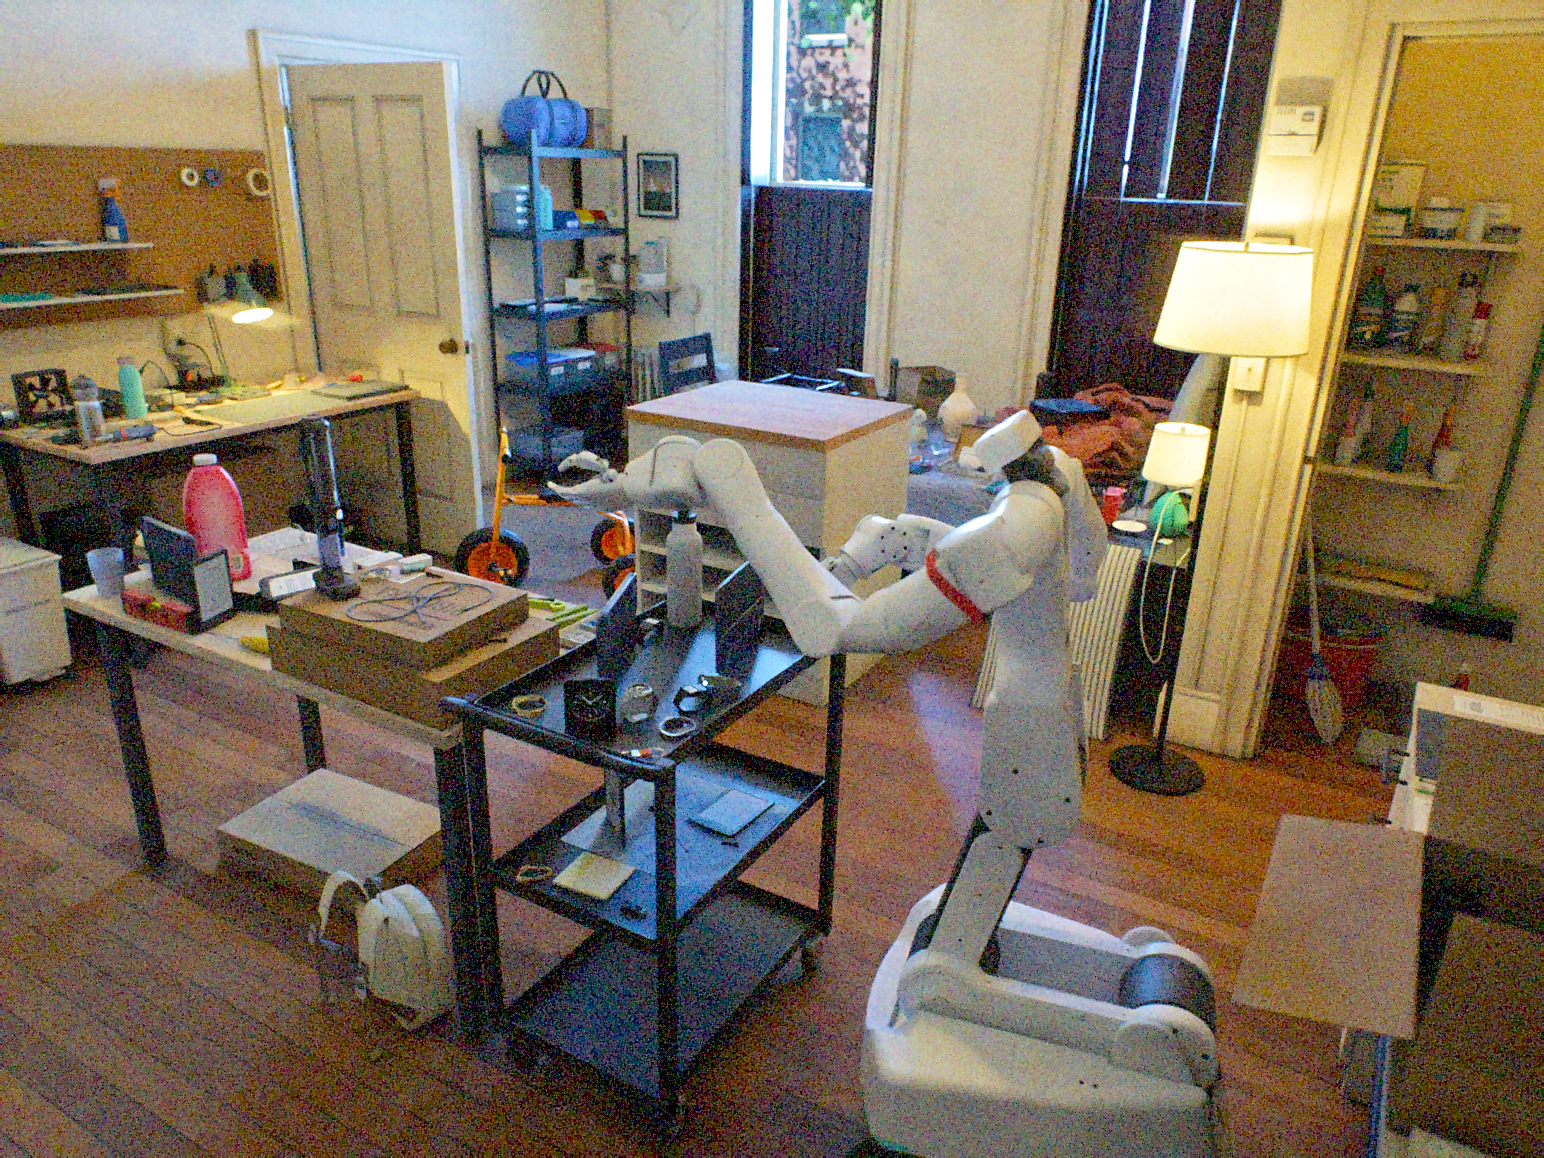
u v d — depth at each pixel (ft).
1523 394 11.483
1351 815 10.333
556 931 8.488
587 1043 6.951
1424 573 12.442
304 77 14.830
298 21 15.020
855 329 20.337
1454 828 4.947
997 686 5.369
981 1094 5.563
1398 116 11.315
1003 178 17.501
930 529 6.711
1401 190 11.123
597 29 20.063
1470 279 11.419
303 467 16.543
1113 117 17.028
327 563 6.960
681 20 19.507
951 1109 5.602
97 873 9.016
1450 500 12.110
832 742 7.452
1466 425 11.823
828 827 7.694
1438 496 12.158
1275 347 8.902
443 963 7.459
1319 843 5.004
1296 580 13.179
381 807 9.447
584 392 21.514
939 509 14.214
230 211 14.659
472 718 5.840
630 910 6.392
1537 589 11.944
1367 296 11.649
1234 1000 4.080
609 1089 7.059
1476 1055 3.666
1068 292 18.183
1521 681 12.288
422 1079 7.096
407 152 14.366
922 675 12.943
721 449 5.428
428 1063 7.222
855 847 9.638
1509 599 12.107
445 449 15.681
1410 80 11.175
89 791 10.157
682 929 6.249
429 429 15.717
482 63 17.923
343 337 15.988
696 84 19.732
